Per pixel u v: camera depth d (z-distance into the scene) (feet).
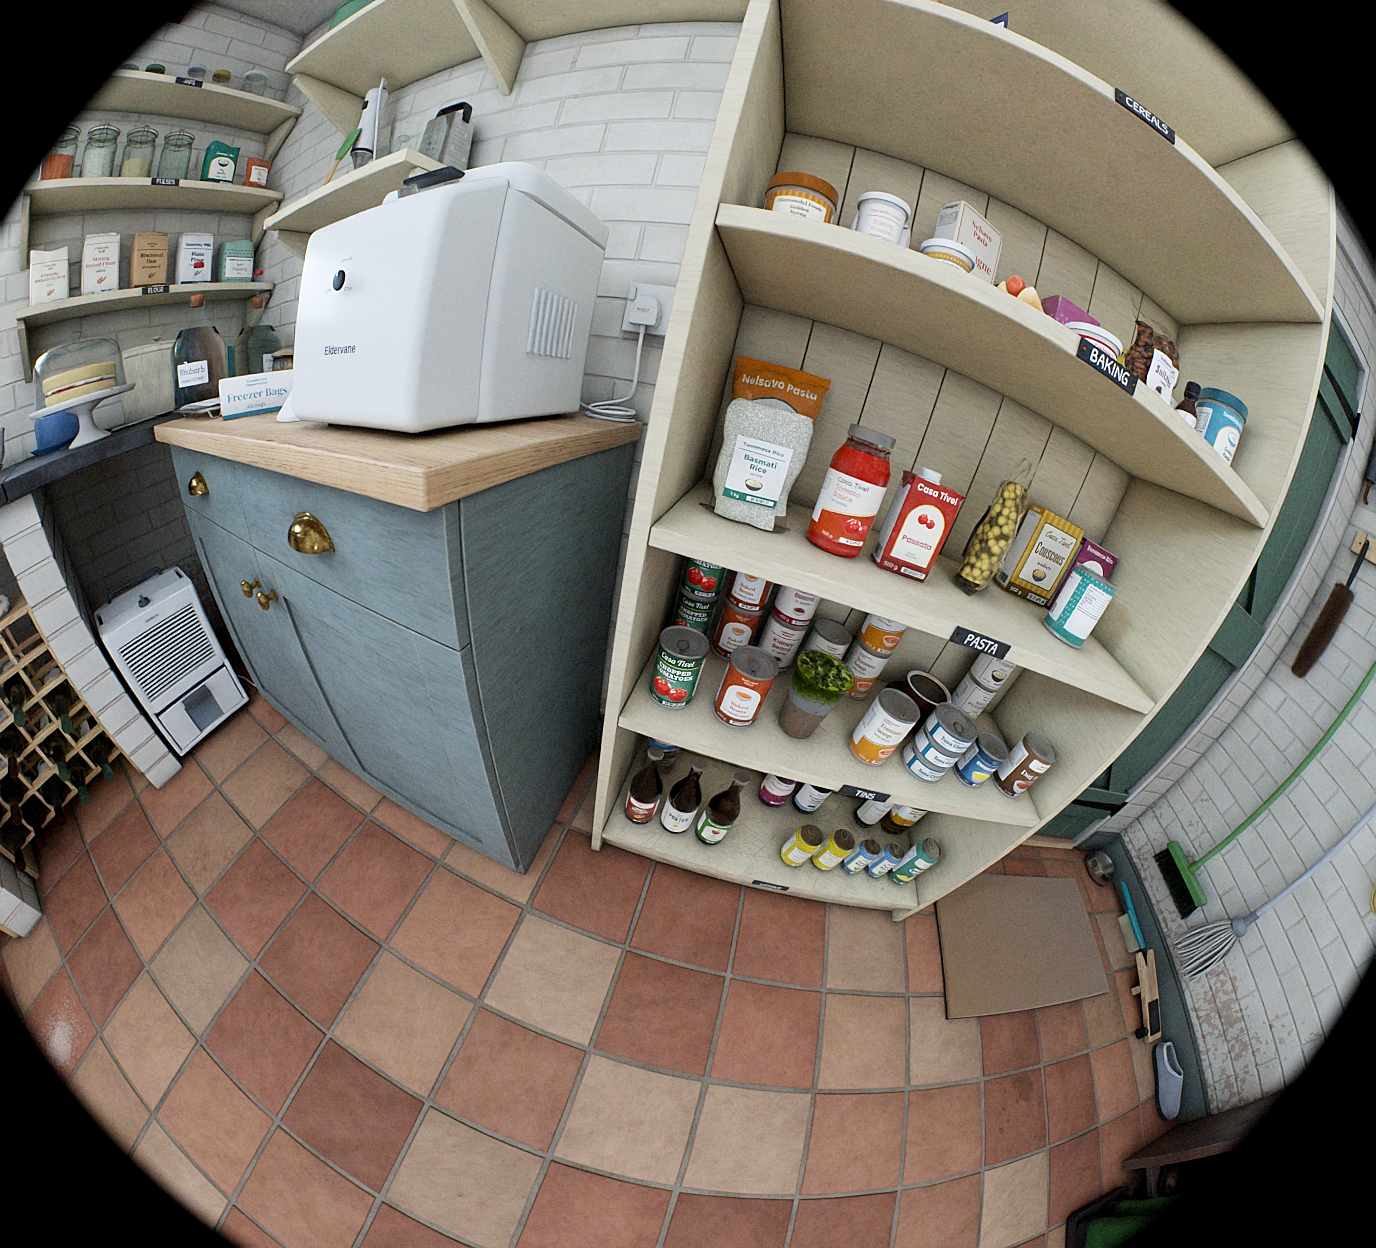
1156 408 0.639
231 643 3.149
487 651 1.341
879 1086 1.311
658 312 1.739
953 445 1.739
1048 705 1.866
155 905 0.867
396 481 0.798
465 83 1.070
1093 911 2.276
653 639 2.245
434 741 1.622
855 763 1.851
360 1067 0.925
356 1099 0.742
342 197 1.058
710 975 2.061
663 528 1.344
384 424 0.932
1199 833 1.669
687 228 1.581
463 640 1.188
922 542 1.411
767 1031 1.726
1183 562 1.025
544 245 1.043
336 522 1.066
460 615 1.137
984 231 0.945
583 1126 1.056
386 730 1.766
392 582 1.118
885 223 0.846
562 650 2.113
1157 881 1.935
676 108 1.170
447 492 0.873
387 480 0.804
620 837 2.548
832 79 0.667
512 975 1.801
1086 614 1.269
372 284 0.733
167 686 1.685
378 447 0.890
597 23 0.780
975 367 1.322
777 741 1.905
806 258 0.911
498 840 2.001
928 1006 1.801
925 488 1.309
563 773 2.809
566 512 1.652
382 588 1.149
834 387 1.782
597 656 2.861
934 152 0.888
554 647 1.985
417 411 0.915
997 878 2.761
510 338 1.139
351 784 2.545
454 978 1.657
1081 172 0.510
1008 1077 1.115
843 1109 1.199
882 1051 1.541
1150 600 1.227
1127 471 1.384
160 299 1.067
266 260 1.902
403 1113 0.798
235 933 1.156
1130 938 1.790
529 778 2.103
